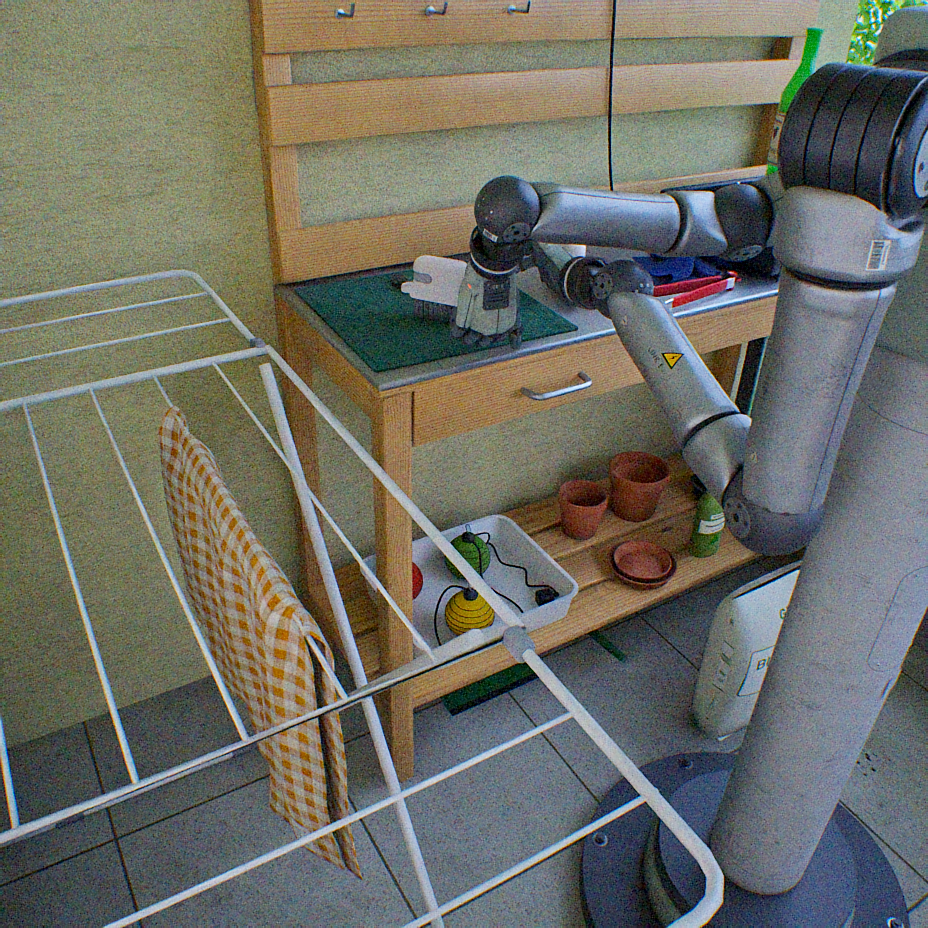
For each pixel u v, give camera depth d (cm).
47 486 83.3
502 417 124.1
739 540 81.5
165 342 137.5
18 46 106.9
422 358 113.6
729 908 122.9
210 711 169.7
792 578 155.2
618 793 150.5
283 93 120.7
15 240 118.2
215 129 125.1
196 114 122.7
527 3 133.0
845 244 60.7
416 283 122.0
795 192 62.5
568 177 162.8
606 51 153.2
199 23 116.8
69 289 119.2
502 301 102.1
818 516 78.2
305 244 134.1
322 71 129.0
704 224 99.9
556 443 198.3
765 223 101.6
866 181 57.7
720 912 122.3
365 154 139.4
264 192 132.3
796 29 164.5
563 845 49.9
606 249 155.2
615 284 97.0
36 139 113.4
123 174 121.5
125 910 134.0
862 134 56.7
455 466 185.0
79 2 108.0
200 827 147.5
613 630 192.6
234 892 137.5
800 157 60.5
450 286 119.8
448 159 147.7
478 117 138.7
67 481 140.3
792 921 121.1
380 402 112.3
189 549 96.1
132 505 148.9
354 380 121.5
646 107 155.2
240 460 156.0
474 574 73.5
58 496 140.7
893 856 145.0
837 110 57.9
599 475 212.3
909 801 154.7
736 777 120.9
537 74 140.3
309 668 69.7
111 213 123.3
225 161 128.2
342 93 125.1
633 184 162.7
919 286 71.0
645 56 158.1
